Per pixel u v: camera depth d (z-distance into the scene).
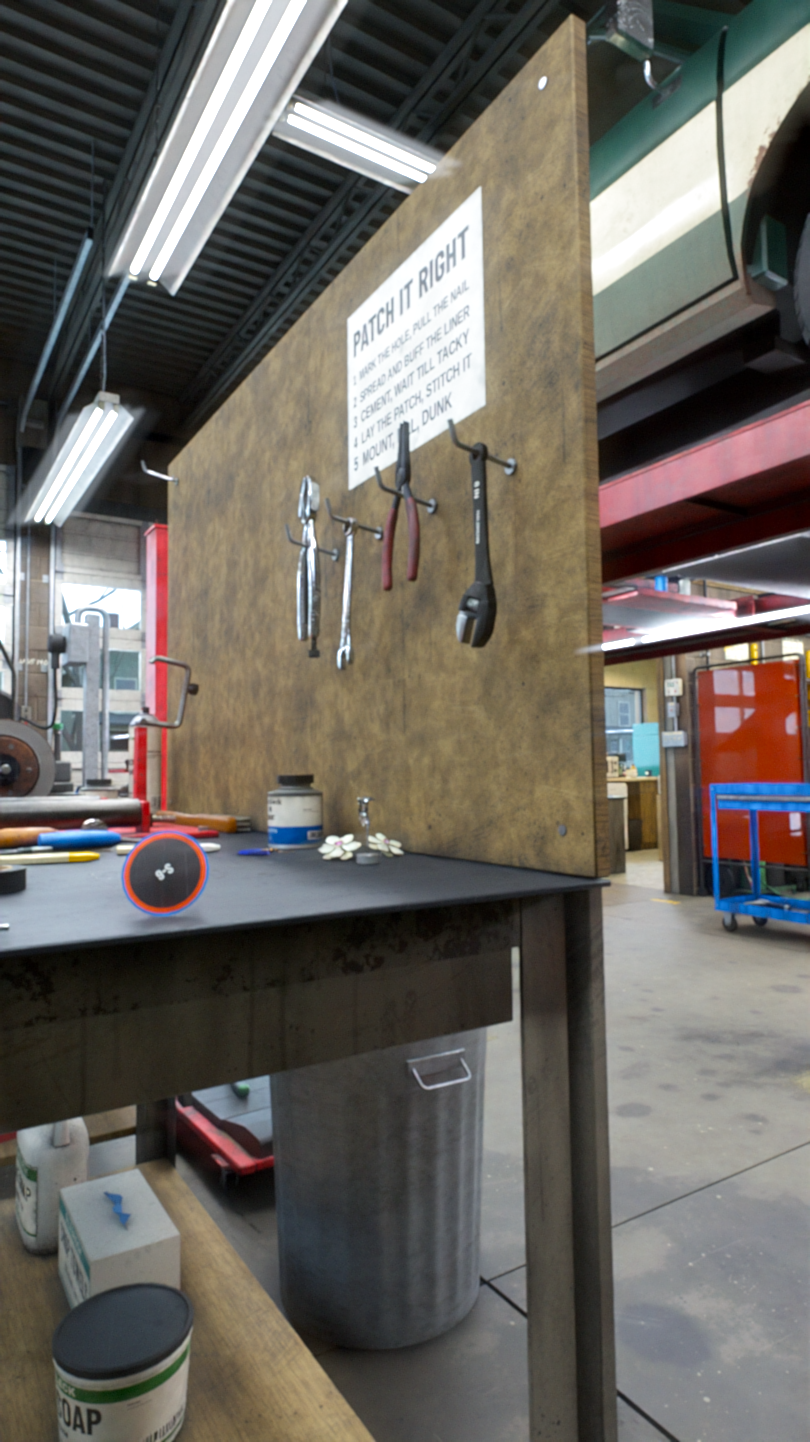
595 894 0.746
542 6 3.555
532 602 0.787
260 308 6.301
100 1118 1.863
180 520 1.768
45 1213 1.365
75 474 5.674
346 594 1.006
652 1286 1.580
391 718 1.003
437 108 4.475
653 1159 2.095
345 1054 0.614
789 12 1.920
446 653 0.907
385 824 1.009
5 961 0.497
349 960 0.620
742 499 2.308
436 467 0.933
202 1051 0.557
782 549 2.479
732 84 2.040
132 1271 1.153
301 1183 1.474
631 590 3.110
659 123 2.243
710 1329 1.457
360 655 1.073
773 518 2.320
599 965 0.743
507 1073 2.706
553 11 3.913
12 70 4.241
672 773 6.615
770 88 1.945
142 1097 0.534
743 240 2.022
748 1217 1.819
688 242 2.151
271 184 5.051
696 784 6.480
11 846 1.055
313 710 1.189
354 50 4.143
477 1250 1.562
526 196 0.810
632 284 2.314
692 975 3.960
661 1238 1.742
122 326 6.639
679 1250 1.697
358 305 1.102
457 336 0.903
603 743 0.722
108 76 4.246
